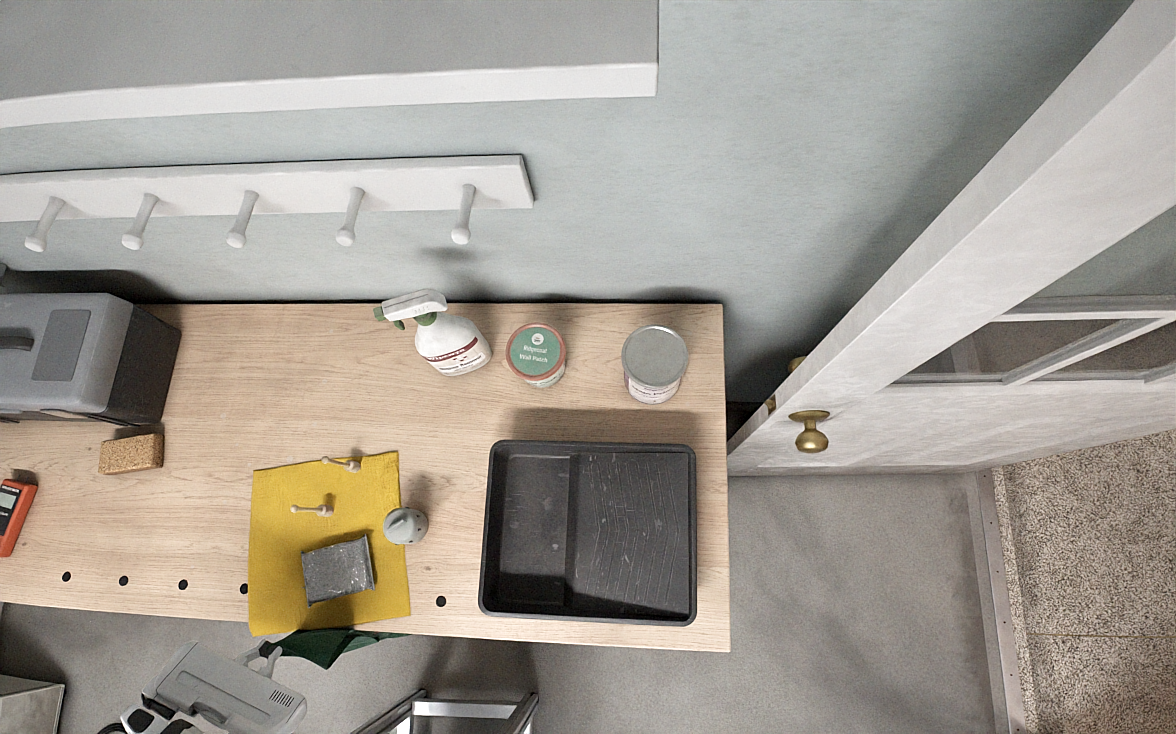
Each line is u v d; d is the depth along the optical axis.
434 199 0.735
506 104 0.593
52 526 1.026
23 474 1.059
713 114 0.596
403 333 1.069
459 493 0.979
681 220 0.797
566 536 0.940
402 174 0.685
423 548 0.959
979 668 1.605
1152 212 0.353
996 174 0.352
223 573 0.976
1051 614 1.626
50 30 0.315
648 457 0.924
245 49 0.295
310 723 1.715
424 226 0.838
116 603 0.977
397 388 1.041
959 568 1.680
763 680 1.645
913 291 0.472
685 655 1.681
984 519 1.707
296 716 0.747
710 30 0.497
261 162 0.701
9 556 1.014
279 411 1.048
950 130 0.602
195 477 1.028
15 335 0.933
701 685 1.656
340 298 1.111
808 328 1.169
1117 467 1.717
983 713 1.575
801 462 1.512
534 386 1.017
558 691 1.683
